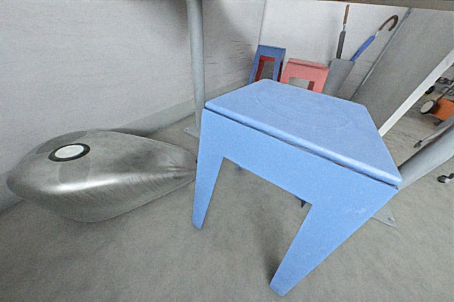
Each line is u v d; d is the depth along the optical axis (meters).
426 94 3.286
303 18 1.395
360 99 1.335
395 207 0.637
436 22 0.738
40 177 0.323
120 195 0.415
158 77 0.737
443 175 0.809
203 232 0.463
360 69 1.401
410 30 0.971
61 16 0.401
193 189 0.582
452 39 0.591
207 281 0.373
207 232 0.465
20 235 0.395
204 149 0.263
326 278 0.409
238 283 0.378
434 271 0.455
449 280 0.440
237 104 0.218
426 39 0.760
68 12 0.409
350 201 0.162
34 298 0.313
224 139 0.224
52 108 0.452
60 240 0.399
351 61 1.249
